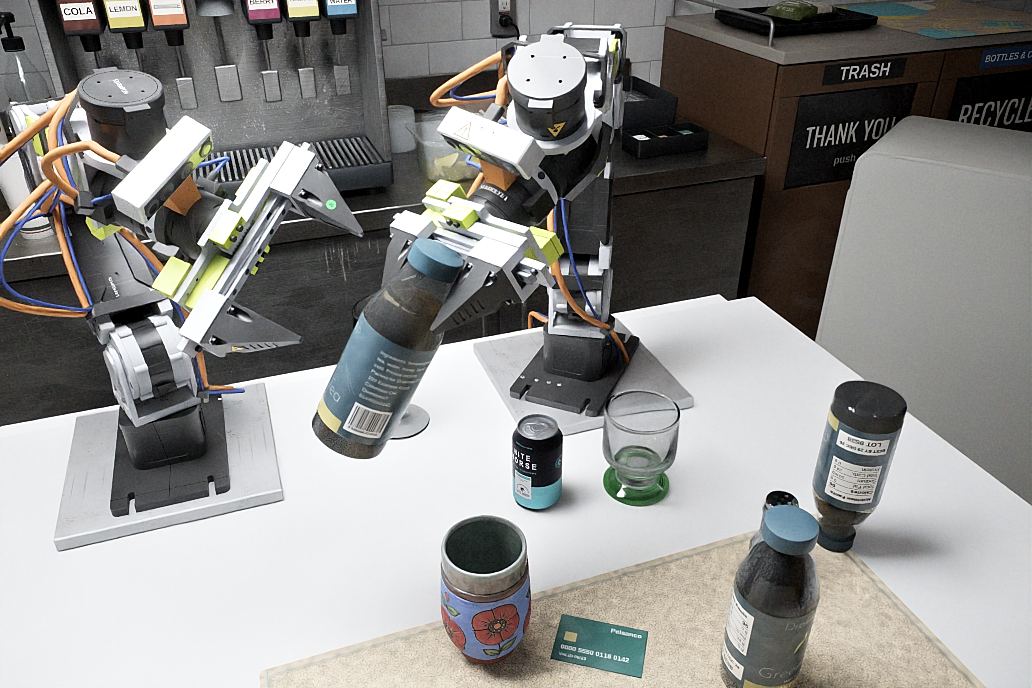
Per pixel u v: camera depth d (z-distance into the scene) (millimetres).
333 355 1783
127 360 869
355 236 1666
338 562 865
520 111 629
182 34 1472
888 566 856
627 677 736
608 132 687
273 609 810
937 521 914
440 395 1134
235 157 1736
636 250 1936
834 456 804
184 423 943
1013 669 747
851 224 1990
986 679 738
